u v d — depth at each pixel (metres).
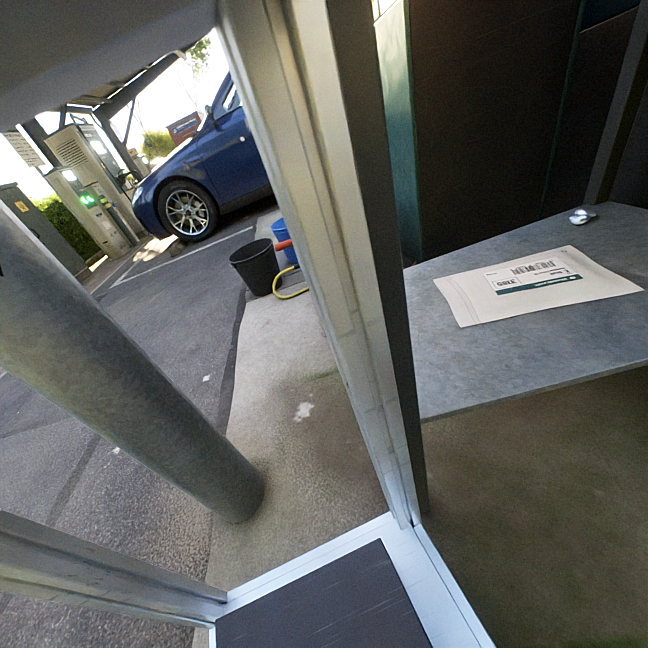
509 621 0.459
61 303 0.365
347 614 0.350
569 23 0.702
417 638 0.316
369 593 0.357
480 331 0.483
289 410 0.958
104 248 4.802
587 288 0.459
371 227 0.219
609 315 0.419
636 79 0.496
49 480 1.134
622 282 0.452
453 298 0.564
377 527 0.493
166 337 1.748
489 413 0.715
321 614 0.359
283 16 0.112
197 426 0.565
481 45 0.716
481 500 0.590
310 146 0.139
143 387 0.462
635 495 0.515
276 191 0.166
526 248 0.603
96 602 0.319
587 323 0.422
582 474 0.563
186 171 2.968
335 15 0.148
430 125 0.813
